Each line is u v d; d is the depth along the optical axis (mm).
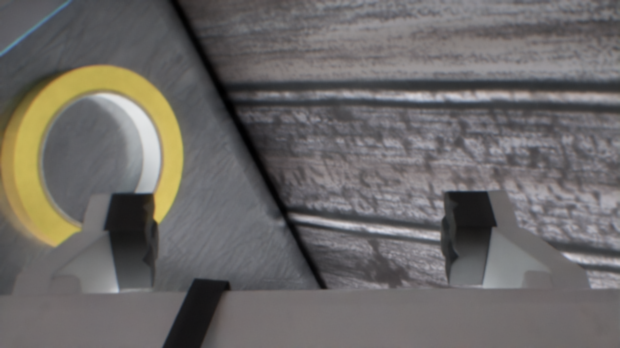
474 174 514
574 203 480
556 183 478
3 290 508
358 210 609
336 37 505
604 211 470
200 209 594
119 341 168
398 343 171
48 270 192
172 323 171
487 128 483
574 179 468
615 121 425
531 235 211
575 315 179
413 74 489
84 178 531
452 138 505
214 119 587
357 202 603
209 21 564
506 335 174
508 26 425
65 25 501
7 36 280
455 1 434
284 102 578
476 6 429
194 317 170
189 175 583
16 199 491
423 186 550
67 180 523
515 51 434
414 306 178
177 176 555
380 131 539
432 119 504
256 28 542
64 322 170
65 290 188
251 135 627
